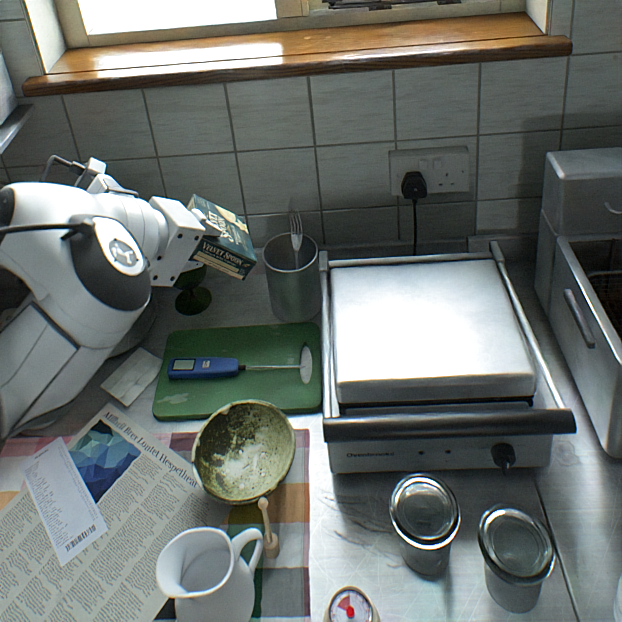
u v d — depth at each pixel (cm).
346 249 126.2
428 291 99.0
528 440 86.1
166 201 77.6
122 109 117.3
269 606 78.6
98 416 104.3
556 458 91.2
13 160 122.9
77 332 55.2
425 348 89.7
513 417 77.1
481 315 93.9
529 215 125.0
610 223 102.0
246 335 114.8
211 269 129.4
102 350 57.2
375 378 86.3
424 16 120.3
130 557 85.0
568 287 99.0
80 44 124.8
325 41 115.7
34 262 56.7
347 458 88.8
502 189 122.6
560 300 103.3
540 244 111.6
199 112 117.1
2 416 41.4
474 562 80.7
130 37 123.9
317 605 78.3
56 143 120.9
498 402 87.7
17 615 80.4
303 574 81.3
